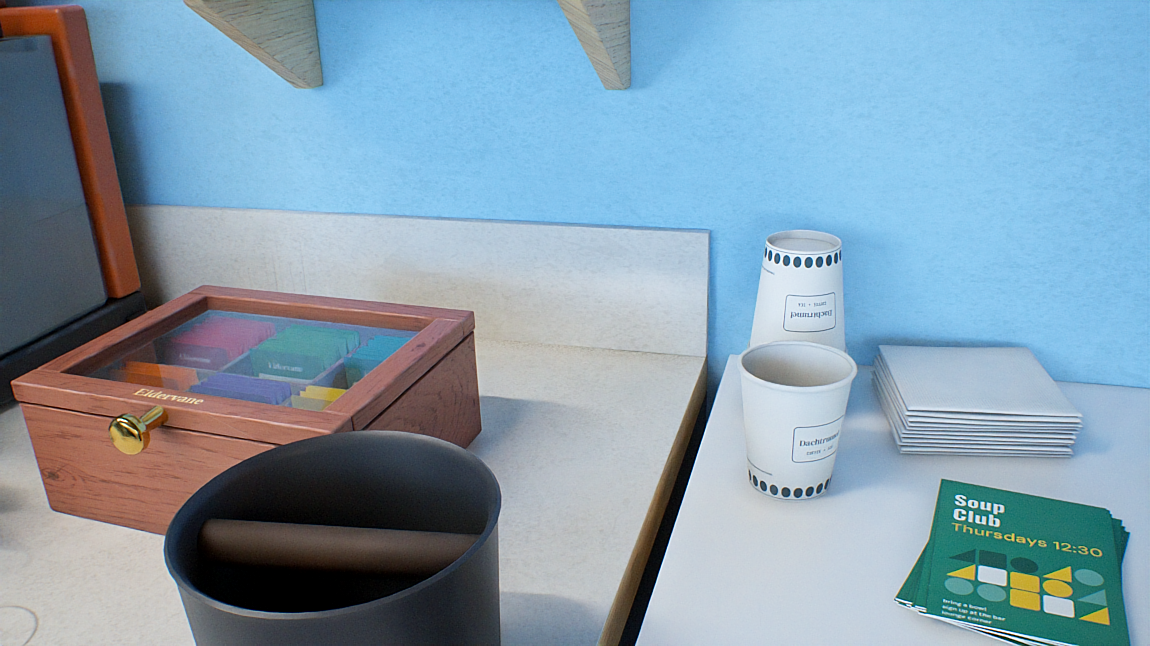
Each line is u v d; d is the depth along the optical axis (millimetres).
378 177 915
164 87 944
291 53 835
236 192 967
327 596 506
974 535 587
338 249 942
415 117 880
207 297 773
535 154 861
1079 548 569
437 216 913
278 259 967
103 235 917
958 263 792
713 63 787
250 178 956
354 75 881
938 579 548
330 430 546
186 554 412
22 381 623
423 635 378
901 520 621
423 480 484
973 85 737
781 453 630
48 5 946
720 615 540
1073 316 781
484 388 829
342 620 356
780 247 731
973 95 740
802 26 756
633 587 611
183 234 989
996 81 731
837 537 606
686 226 847
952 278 798
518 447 730
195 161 967
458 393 704
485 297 915
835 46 755
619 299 877
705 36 780
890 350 786
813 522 623
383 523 500
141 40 931
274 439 562
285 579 488
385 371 619
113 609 561
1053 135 734
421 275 926
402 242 918
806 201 808
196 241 987
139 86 952
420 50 854
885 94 758
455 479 470
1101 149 728
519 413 783
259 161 945
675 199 840
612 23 732
